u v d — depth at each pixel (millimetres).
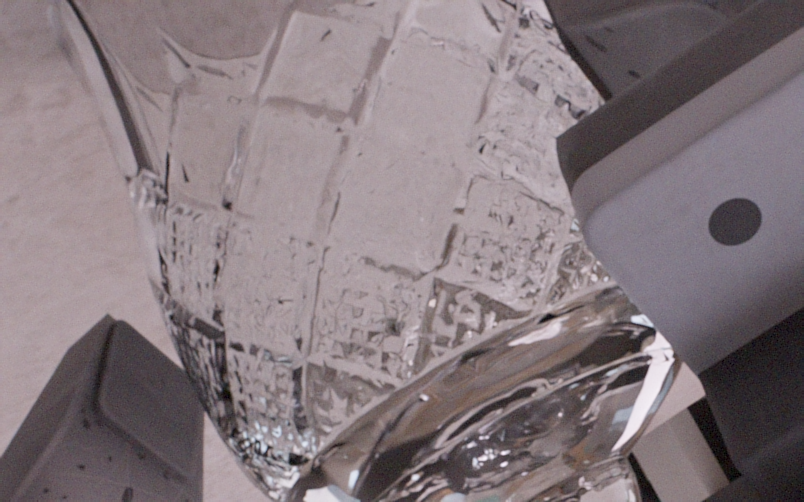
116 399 130
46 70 156
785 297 67
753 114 59
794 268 66
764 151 61
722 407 67
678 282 65
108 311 241
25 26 144
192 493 136
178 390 144
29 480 119
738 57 62
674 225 62
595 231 62
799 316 68
